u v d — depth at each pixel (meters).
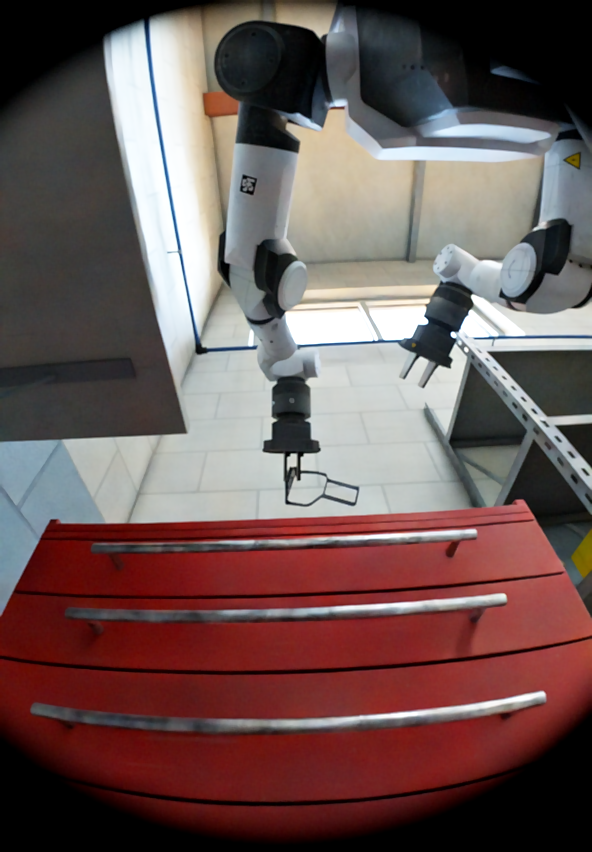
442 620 0.367
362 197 3.070
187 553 0.450
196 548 0.407
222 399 1.633
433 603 0.340
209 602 0.398
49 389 0.505
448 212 3.129
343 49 0.360
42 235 0.382
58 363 0.481
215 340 2.138
